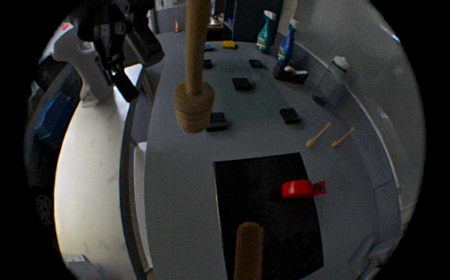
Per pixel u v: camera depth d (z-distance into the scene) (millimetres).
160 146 326
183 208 256
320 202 272
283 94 473
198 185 285
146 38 72
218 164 314
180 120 71
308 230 236
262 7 571
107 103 409
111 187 258
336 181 302
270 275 182
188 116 61
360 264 113
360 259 125
